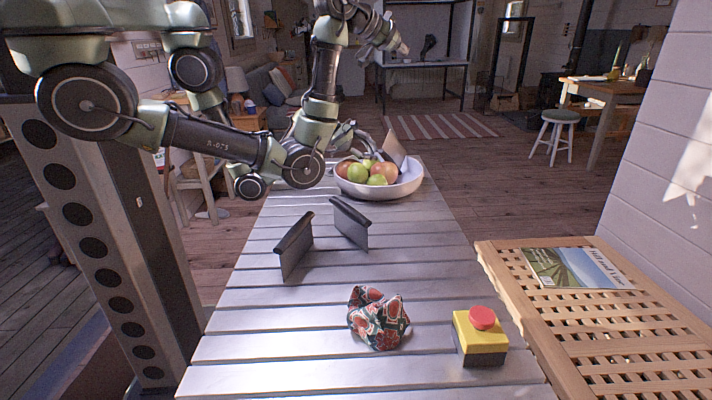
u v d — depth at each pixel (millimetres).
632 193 1182
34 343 1500
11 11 428
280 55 5009
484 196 2670
